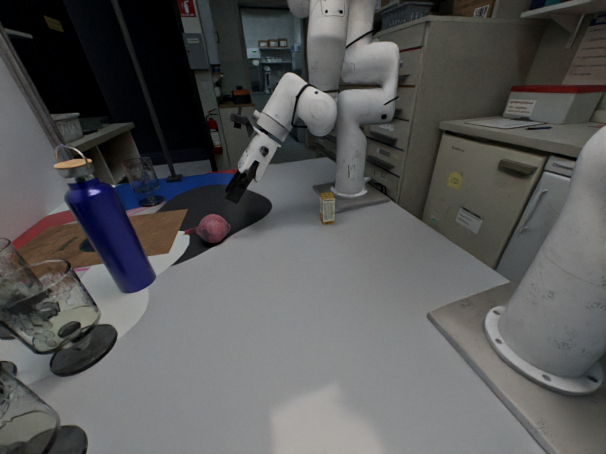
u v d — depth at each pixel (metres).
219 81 3.440
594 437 0.252
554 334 0.274
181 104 3.599
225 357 0.352
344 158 0.724
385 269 0.504
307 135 4.396
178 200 0.837
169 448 0.266
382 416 0.285
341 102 0.649
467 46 1.265
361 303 0.429
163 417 0.291
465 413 0.285
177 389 0.317
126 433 0.278
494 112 1.528
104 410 0.299
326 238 0.609
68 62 1.964
